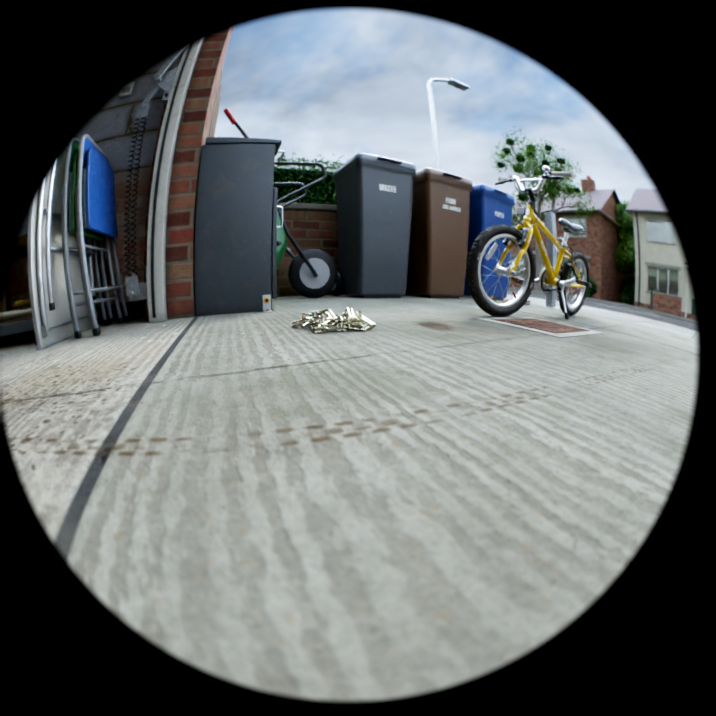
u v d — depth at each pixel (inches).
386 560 5.26
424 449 9.64
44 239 23.87
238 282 49.00
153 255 39.45
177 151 38.33
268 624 3.59
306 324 34.37
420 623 3.64
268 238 49.07
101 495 5.95
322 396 14.29
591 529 4.84
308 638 3.38
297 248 73.41
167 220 41.28
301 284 79.90
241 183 44.85
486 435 10.28
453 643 3.08
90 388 13.73
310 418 12.00
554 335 31.27
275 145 44.98
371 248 78.30
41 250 22.64
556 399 13.05
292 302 69.29
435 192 80.15
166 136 34.63
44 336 24.82
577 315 63.32
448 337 28.74
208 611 3.61
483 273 94.67
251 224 47.41
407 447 9.82
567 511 5.74
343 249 86.36
